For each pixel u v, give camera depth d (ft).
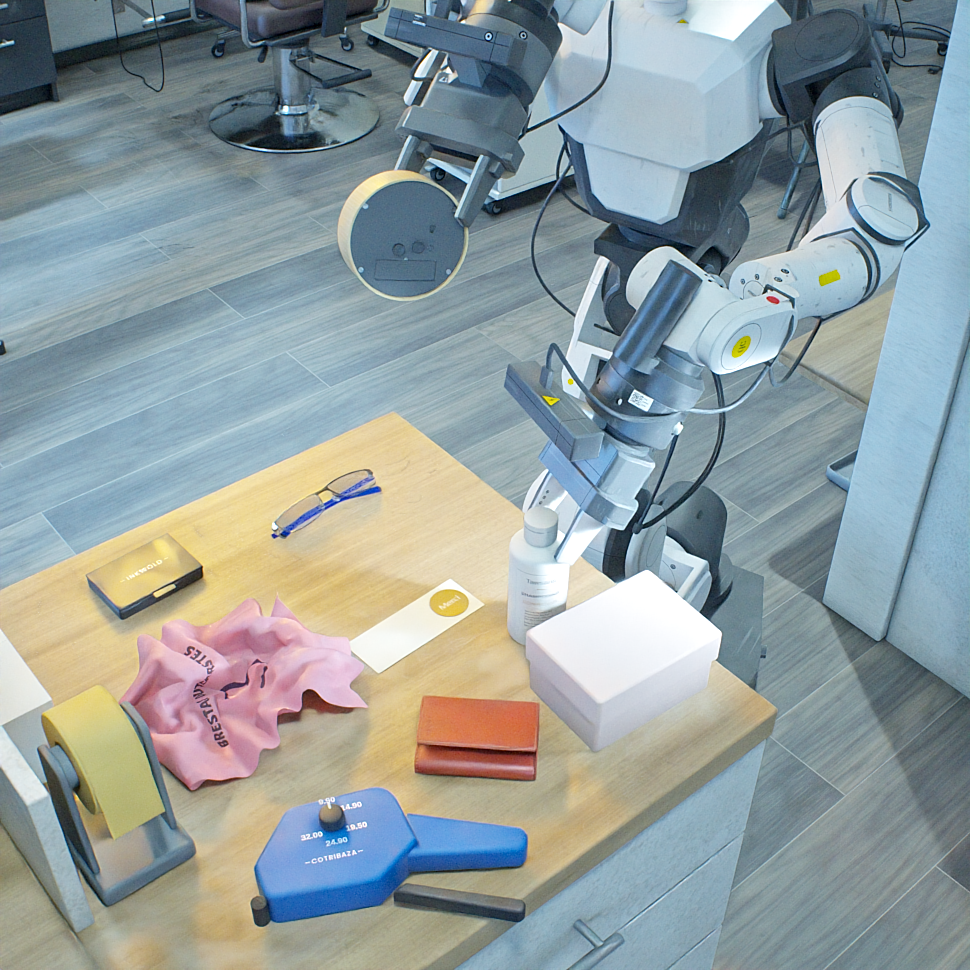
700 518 7.688
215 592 4.357
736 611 7.906
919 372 7.389
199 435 9.811
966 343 7.130
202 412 10.037
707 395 10.634
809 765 7.723
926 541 7.960
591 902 3.917
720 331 3.676
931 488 7.759
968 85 6.394
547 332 11.215
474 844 3.510
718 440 6.377
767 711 4.107
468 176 12.812
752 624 7.827
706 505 7.740
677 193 5.238
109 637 4.162
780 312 3.781
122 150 13.542
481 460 9.789
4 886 3.415
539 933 3.770
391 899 3.490
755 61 4.859
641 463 3.897
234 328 10.979
